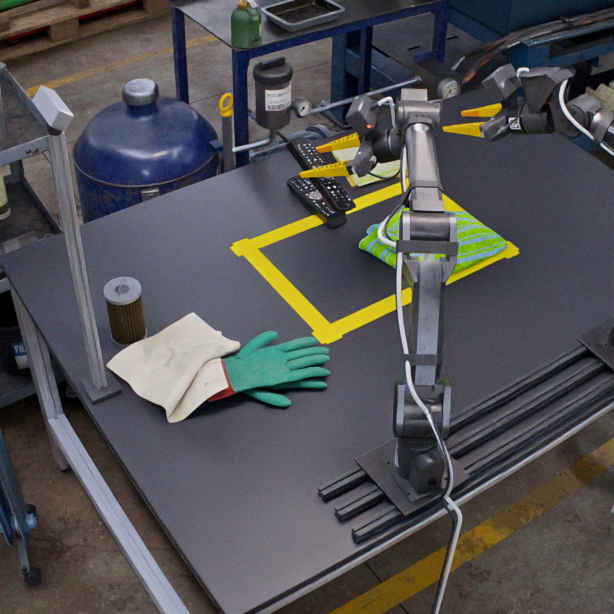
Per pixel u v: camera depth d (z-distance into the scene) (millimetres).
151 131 2376
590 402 1649
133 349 1736
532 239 2022
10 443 2481
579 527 2278
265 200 2121
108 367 1711
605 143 1516
